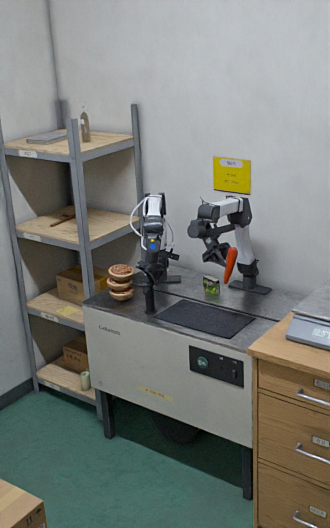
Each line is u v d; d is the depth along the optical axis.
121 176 3.443
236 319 2.785
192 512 2.810
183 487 2.956
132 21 3.080
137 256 3.567
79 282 3.422
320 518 2.420
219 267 3.256
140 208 3.377
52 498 2.935
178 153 3.174
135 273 3.619
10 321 3.544
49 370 3.731
